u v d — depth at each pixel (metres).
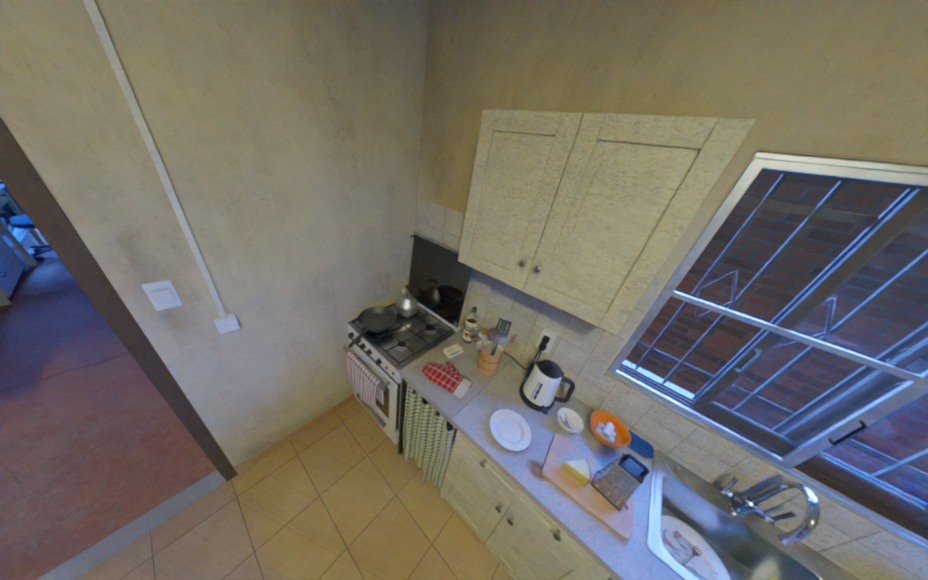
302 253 1.239
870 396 0.709
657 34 0.747
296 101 0.969
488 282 1.464
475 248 1.091
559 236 0.835
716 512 0.949
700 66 0.712
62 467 1.429
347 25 0.986
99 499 1.338
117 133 0.706
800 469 0.881
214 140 0.851
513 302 1.393
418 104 1.362
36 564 1.128
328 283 1.422
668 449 1.090
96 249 0.765
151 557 1.194
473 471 1.171
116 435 1.602
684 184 0.602
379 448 1.764
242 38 0.801
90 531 1.236
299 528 1.353
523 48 0.985
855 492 0.818
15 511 1.257
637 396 1.107
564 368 1.307
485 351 1.350
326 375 1.722
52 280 2.796
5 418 1.595
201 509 1.362
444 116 1.315
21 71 0.577
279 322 1.303
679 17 0.710
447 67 1.220
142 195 0.786
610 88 0.853
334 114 1.085
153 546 1.223
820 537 0.852
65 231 0.708
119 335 0.879
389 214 1.533
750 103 0.676
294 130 1.004
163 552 1.211
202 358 1.108
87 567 1.141
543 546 0.990
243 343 1.213
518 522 1.049
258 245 1.083
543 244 0.879
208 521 1.326
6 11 0.540
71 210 0.703
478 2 1.040
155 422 1.701
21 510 1.263
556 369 1.156
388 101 1.234
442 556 1.339
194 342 1.059
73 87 0.630
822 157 0.640
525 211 0.890
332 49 0.984
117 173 0.734
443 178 1.448
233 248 1.021
